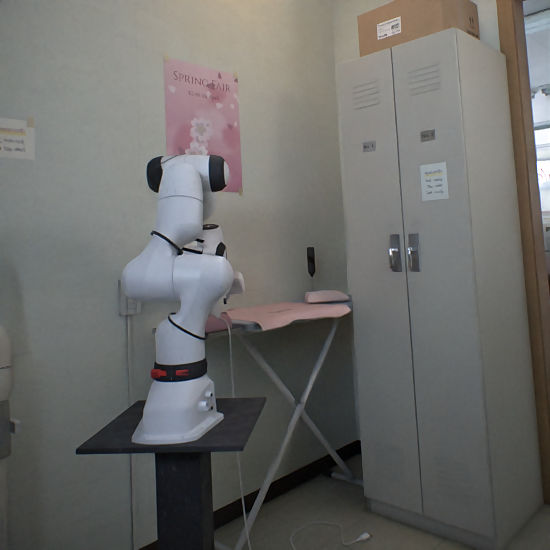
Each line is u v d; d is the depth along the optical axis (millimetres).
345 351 2637
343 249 2702
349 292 2693
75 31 1772
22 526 1517
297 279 2436
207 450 1077
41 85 1673
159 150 1965
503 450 1831
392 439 1977
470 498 1776
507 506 1813
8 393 1382
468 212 1810
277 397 2278
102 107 1816
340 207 2716
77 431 1654
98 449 1094
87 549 1643
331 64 2773
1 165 1566
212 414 1248
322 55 2725
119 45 1886
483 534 1744
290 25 2566
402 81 1989
